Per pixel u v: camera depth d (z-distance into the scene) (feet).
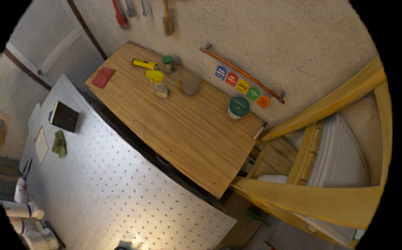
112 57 2.790
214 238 1.799
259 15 0.890
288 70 1.193
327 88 0.911
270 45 1.111
